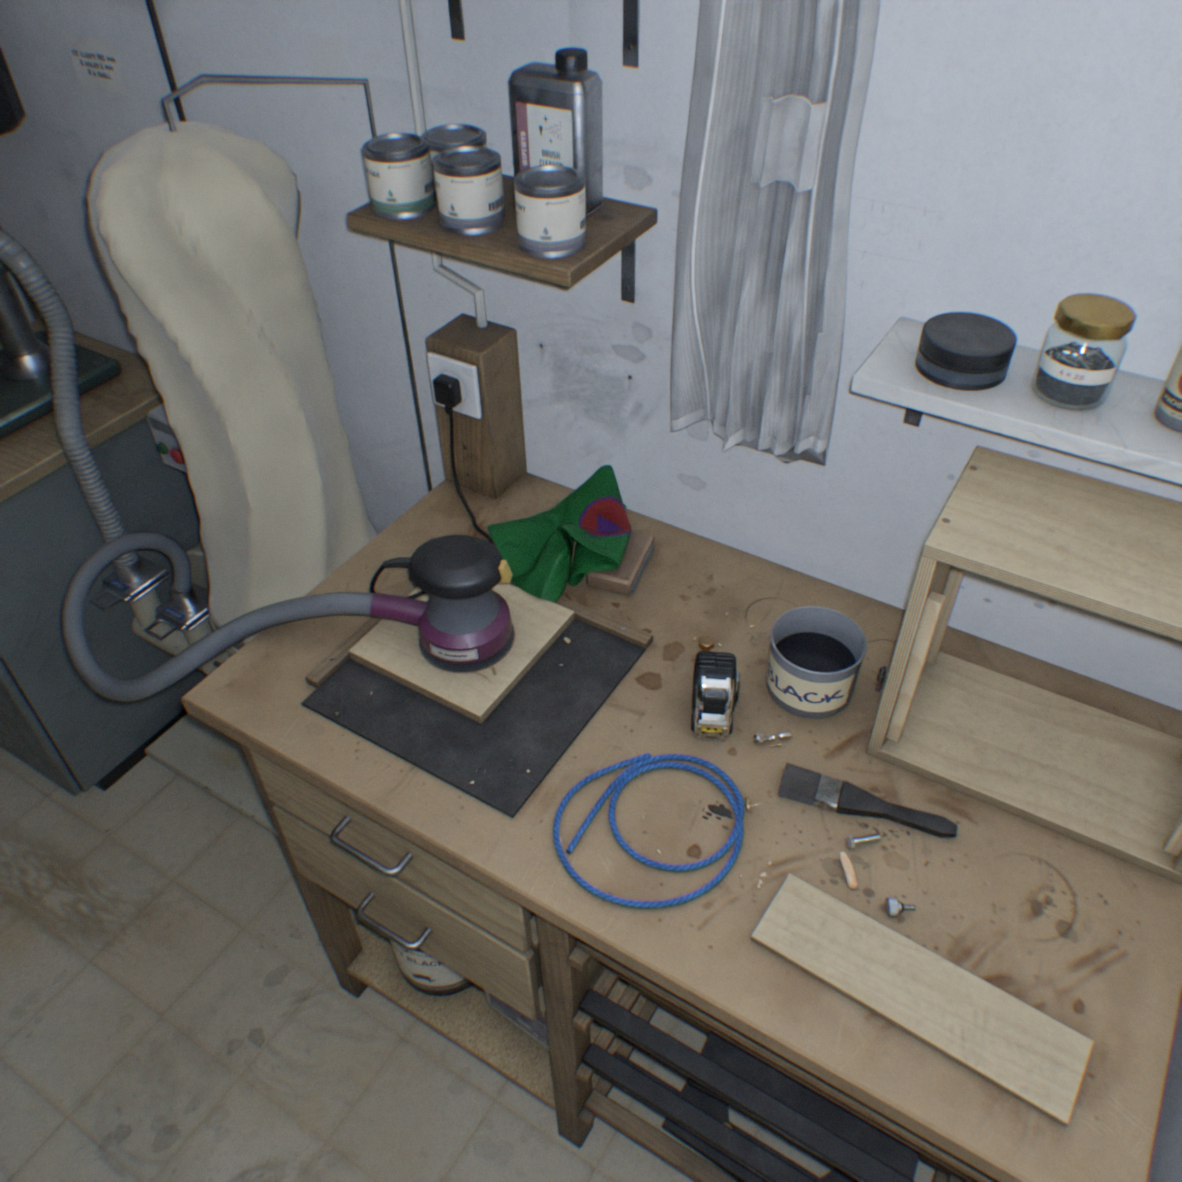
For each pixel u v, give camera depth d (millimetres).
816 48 928
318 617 1329
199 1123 1645
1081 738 1140
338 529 1586
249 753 1330
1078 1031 909
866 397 1181
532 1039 1622
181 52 1447
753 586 1361
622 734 1173
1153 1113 856
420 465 1730
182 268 1213
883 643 1277
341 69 1310
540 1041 1600
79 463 1660
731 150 1042
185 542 2065
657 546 1427
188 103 1503
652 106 1108
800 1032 912
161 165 1169
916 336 1061
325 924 1622
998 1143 841
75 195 1803
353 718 1193
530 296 1367
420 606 1240
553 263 1070
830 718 1187
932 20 912
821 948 963
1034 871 1031
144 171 1173
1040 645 1259
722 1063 1376
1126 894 1010
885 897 1012
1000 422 949
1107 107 880
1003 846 1054
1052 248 973
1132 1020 916
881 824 1076
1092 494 983
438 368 1392
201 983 1823
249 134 1473
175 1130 1637
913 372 1006
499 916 1151
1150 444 907
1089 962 958
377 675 1244
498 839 1069
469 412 1412
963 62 919
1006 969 954
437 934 1303
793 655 1204
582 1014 1280
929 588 970
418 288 1475
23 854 2031
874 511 1273
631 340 1319
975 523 952
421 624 1227
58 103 1671
